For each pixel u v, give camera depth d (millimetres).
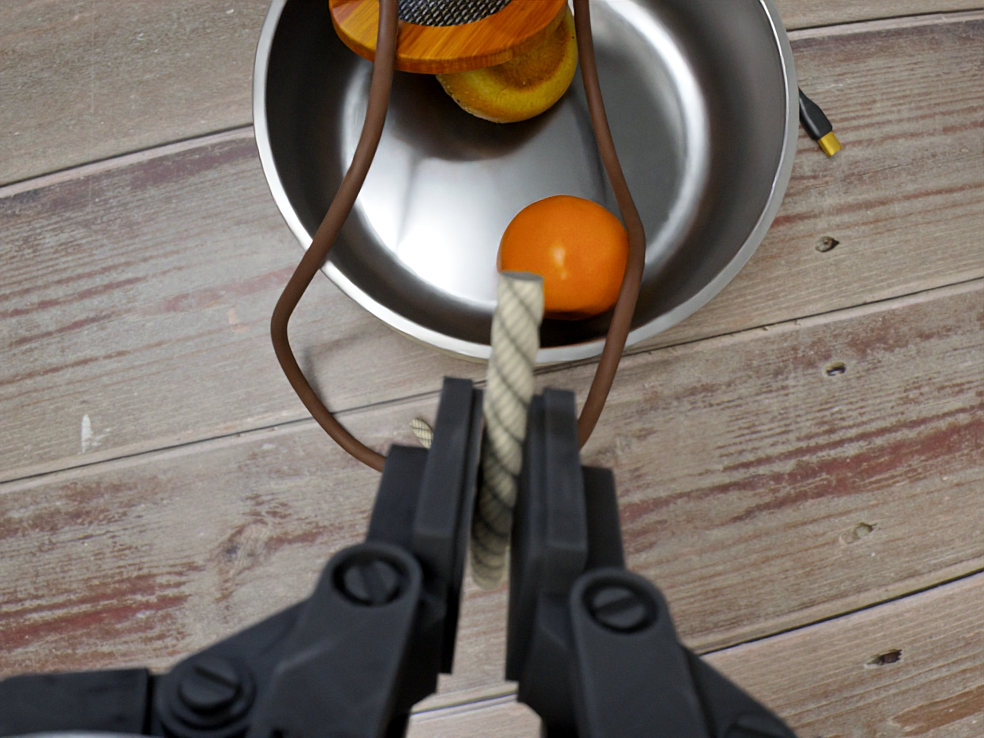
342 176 365
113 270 369
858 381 381
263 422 369
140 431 366
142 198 372
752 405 378
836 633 374
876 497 379
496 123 370
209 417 368
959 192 389
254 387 369
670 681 81
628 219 328
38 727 74
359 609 85
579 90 373
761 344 380
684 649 92
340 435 362
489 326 362
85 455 364
